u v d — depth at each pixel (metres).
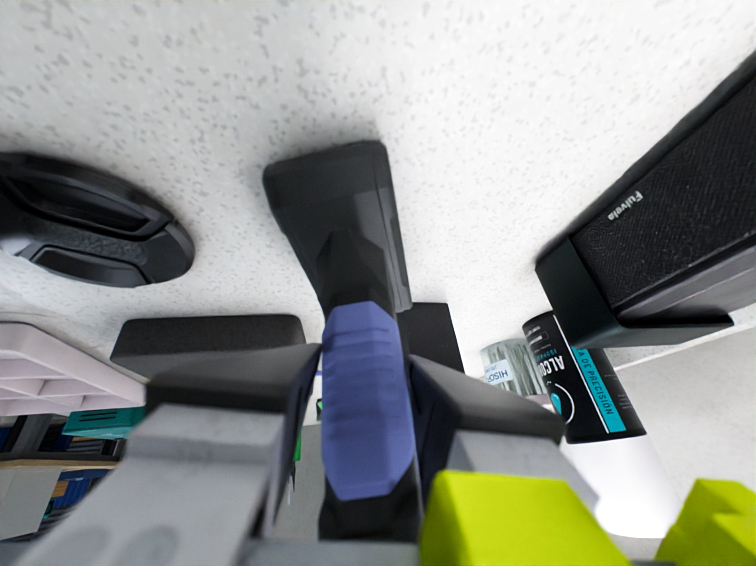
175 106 0.096
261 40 0.084
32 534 2.671
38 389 0.274
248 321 0.223
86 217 0.122
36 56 0.081
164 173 0.116
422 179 0.134
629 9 0.089
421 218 0.157
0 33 0.076
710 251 0.116
